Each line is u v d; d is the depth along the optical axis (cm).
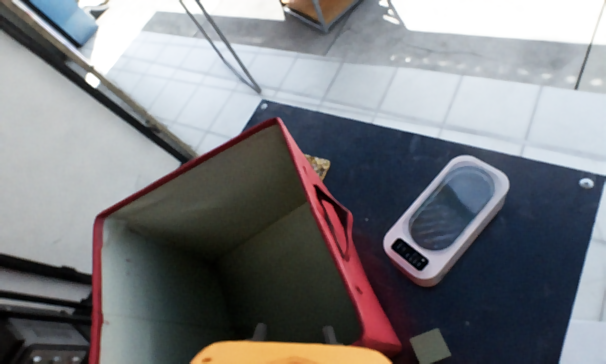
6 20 114.5
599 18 148.6
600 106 128.1
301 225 57.3
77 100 139.2
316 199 36.7
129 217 45.7
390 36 184.0
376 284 54.5
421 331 49.3
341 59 189.0
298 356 15.9
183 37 261.6
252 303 58.2
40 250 142.2
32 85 125.3
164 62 254.3
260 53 217.7
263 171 47.4
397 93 164.4
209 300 56.6
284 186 51.9
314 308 52.1
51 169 137.8
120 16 321.7
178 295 49.9
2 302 138.7
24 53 121.0
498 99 144.2
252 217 56.1
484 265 50.4
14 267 135.6
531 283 47.3
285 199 55.1
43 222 140.4
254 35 229.5
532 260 48.5
